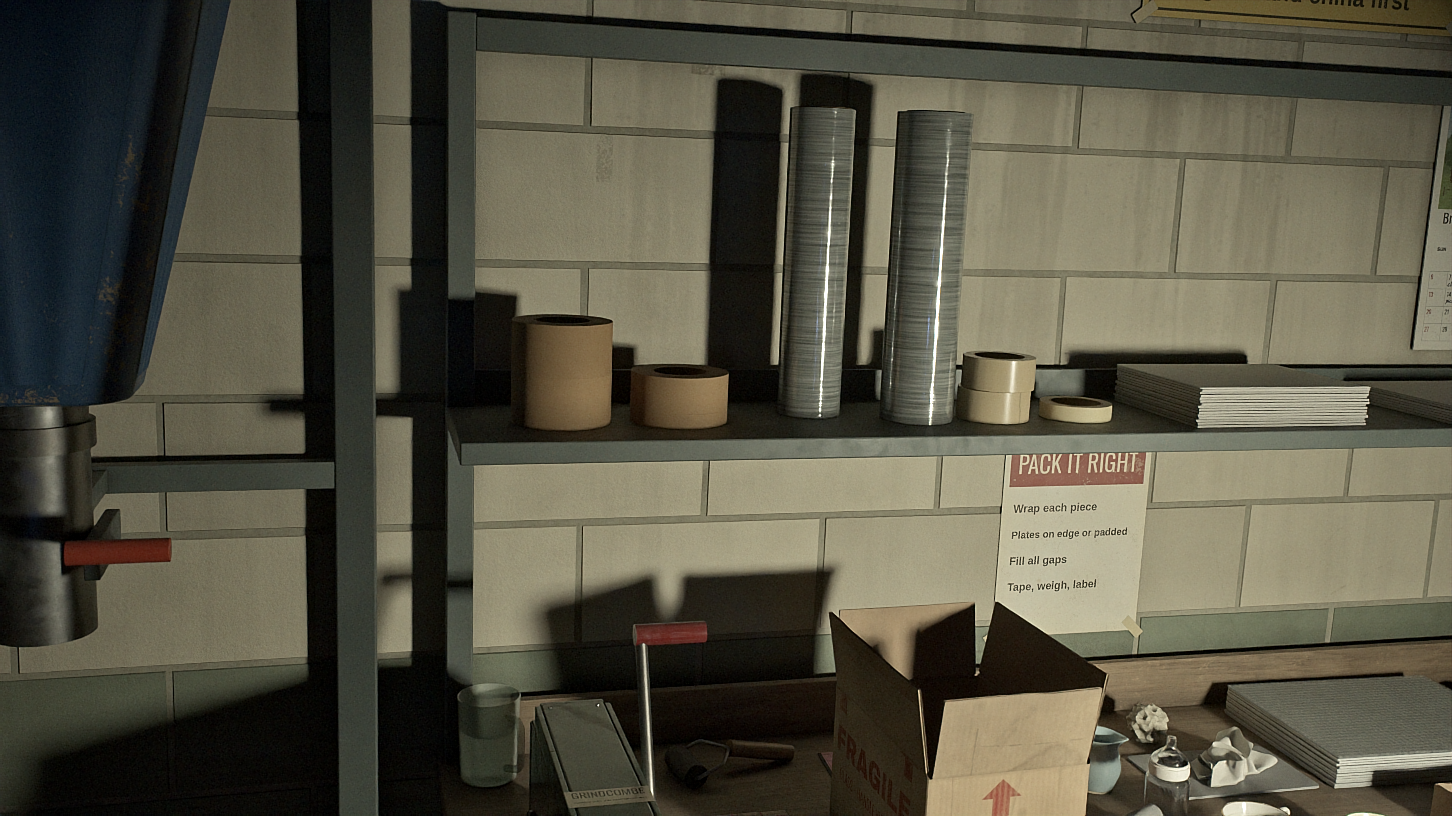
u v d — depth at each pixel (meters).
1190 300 2.383
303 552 2.069
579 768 1.661
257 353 1.999
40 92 1.361
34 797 2.033
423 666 2.149
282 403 2.020
